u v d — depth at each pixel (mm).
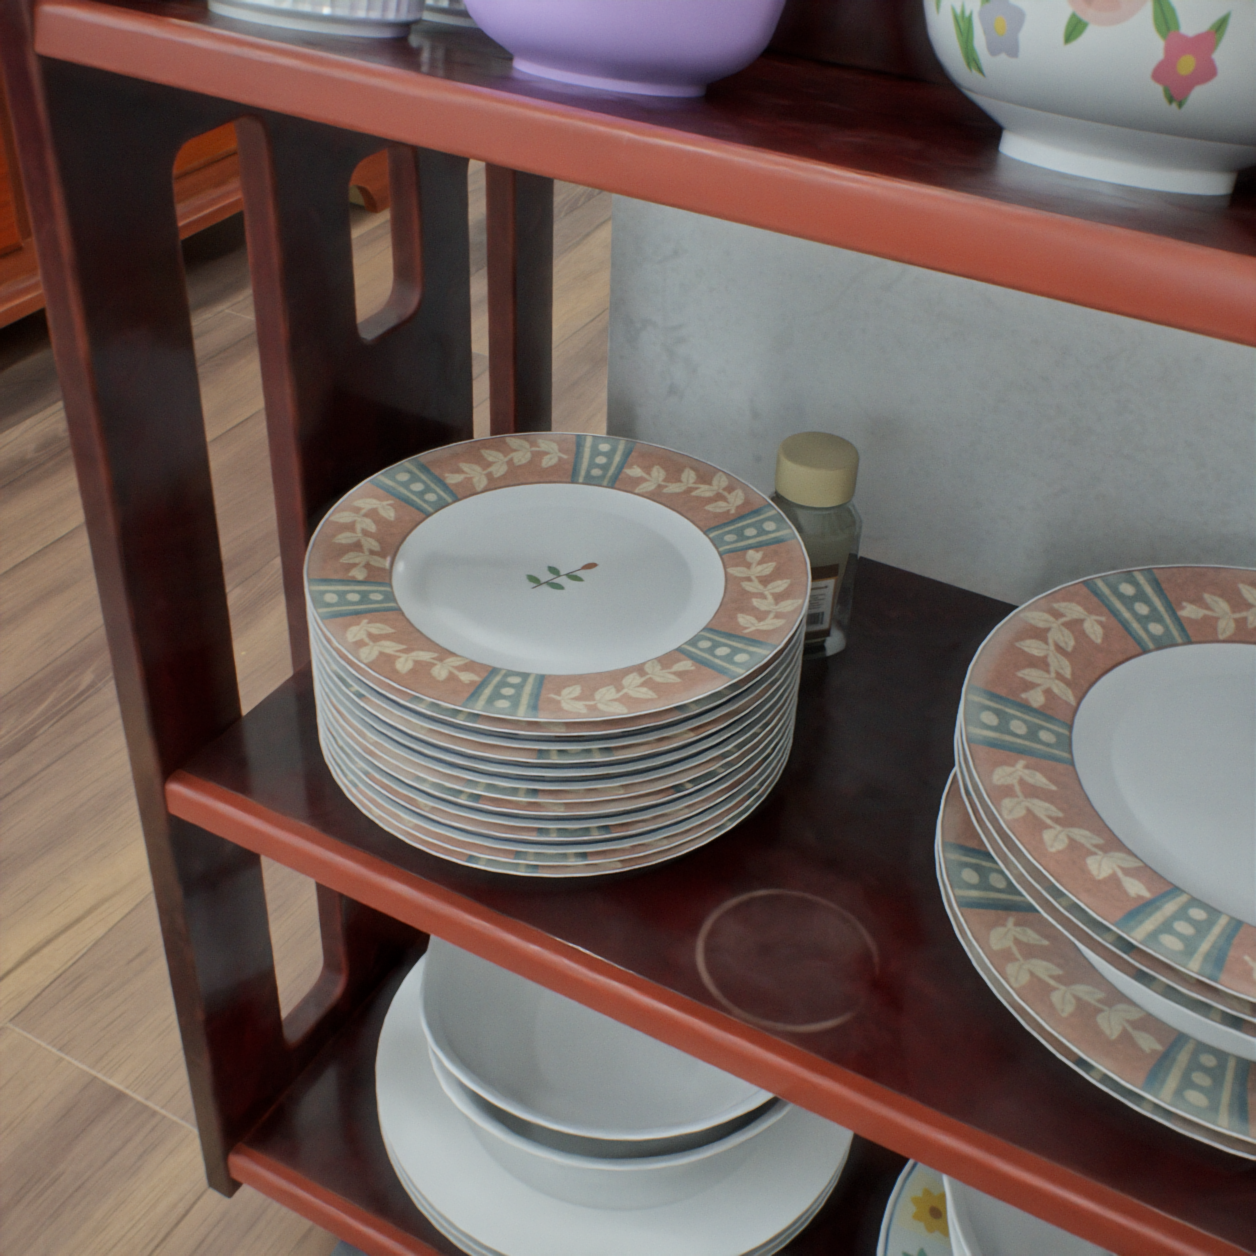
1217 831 575
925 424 820
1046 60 427
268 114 618
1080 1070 553
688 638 638
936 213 390
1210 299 366
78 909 1085
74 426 592
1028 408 787
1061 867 540
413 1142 799
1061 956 594
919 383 810
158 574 640
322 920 871
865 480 854
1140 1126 557
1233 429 742
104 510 608
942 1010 596
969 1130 553
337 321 698
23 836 1141
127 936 1067
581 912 630
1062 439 786
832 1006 596
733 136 430
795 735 723
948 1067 574
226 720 712
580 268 1987
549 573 677
